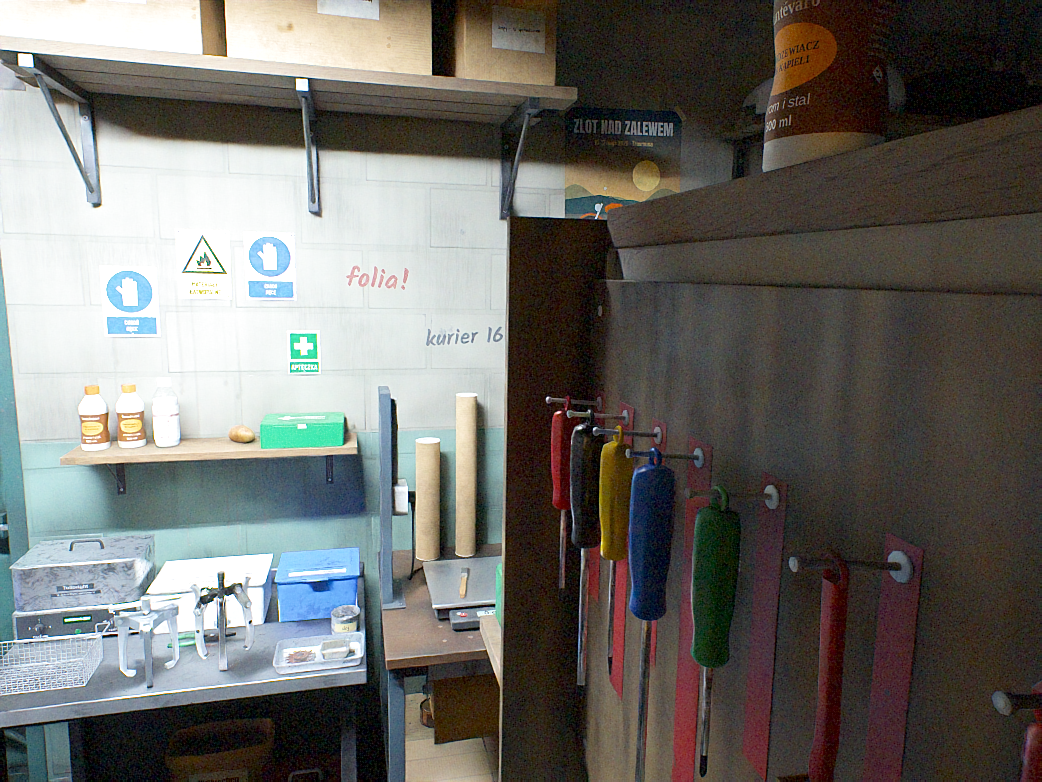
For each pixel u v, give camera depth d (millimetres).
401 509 2070
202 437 2287
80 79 1904
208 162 2166
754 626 435
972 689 284
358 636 2018
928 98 2291
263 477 2350
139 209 2143
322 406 2357
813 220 402
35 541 2221
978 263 300
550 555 774
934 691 302
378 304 2347
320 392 2348
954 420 289
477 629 1948
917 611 310
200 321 2230
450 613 1966
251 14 1773
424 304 2382
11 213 2071
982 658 279
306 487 2388
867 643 340
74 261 2126
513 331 725
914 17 2628
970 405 281
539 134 2381
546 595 780
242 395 2293
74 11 1703
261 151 2194
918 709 311
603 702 710
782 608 407
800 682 392
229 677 1846
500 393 2490
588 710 757
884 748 331
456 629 1926
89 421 2077
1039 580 255
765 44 2513
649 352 583
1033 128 274
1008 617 267
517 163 2177
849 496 350
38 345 2140
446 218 2353
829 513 365
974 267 302
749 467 438
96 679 1832
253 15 1775
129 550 2067
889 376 323
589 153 2426
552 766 815
